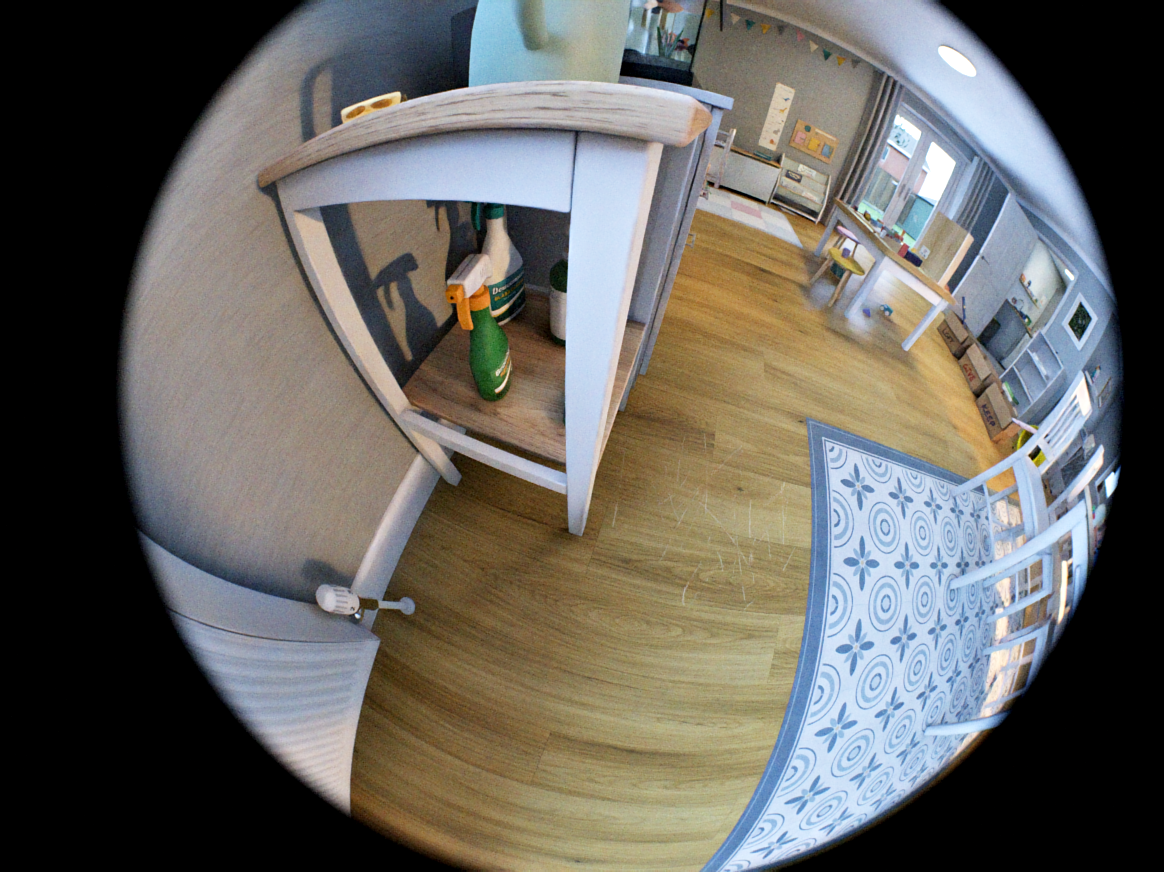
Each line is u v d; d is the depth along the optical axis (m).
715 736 0.378
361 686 0.229
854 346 1.327
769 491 0.790
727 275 1.480
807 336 1.280
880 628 0.524
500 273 0.483
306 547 0.280
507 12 0.069
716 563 0.656
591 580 0.604
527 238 0.634
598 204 0.119
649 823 0.185
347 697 0.187
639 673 0.482
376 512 0.470
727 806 0.210
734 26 1.470
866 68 1.228
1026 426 0.856
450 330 0.542
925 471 0.900
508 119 0.083
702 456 0.833
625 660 0.499
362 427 0.409
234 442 0.158
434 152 0.108
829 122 1.999
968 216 1.701
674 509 0.731
